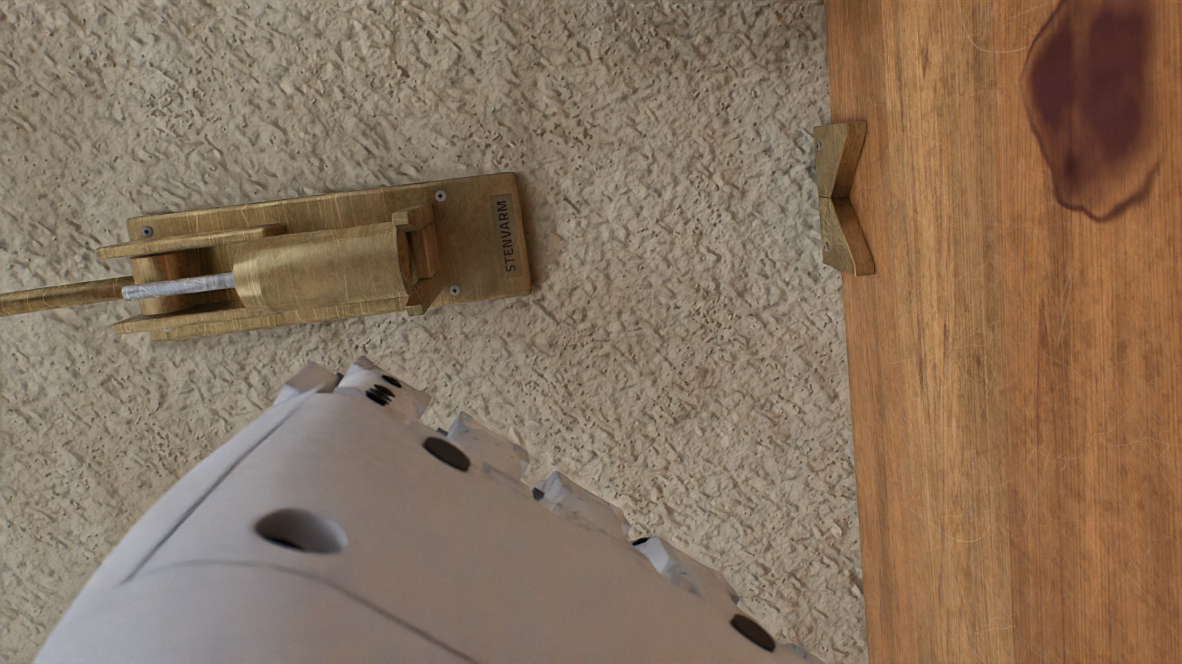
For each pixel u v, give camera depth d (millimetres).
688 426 694
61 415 667
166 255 597
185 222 633
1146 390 336
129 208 643
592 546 97
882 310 597
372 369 154
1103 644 387
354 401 98
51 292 590
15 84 624
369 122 640
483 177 638
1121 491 359
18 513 679
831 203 631
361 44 630
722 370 687
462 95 640
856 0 574
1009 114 407
